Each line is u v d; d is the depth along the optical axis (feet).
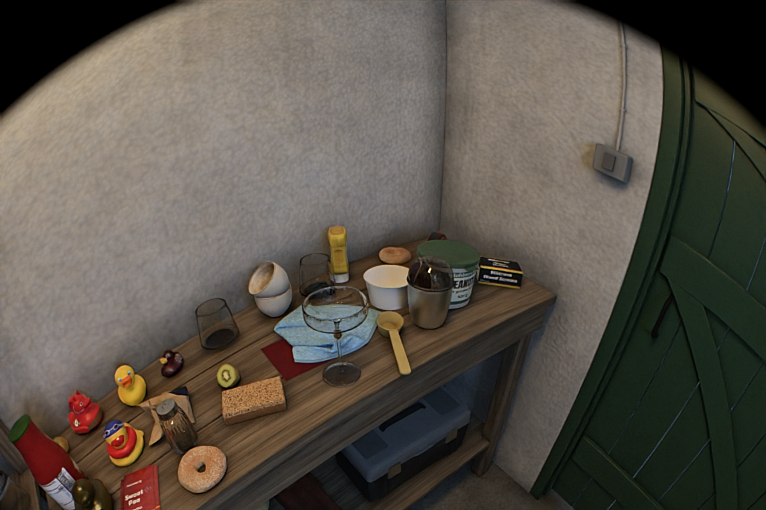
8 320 1.466
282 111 1.636
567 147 1.807
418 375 2.540
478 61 1.470
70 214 1.313
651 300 2.468
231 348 2.609
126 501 2.006
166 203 1.769
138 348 2.469
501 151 2.267
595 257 2.440
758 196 0.838
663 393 2.932
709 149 0.896
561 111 1.527
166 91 0.982
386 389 2.422
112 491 2.062
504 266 2.878
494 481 5.273
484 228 3.089
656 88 0.667
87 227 1.487
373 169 2.509
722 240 1.486
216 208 2.052
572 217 2.323
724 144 0.709
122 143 1.154
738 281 1.602
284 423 2.247
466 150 2.490
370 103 1.886
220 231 2.225
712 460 2.791
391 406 2.622
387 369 2.444
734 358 2.061
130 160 1.311
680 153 1.127
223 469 2.045
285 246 2.685
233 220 2.218
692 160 1.140
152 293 2.234
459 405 4.166
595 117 1.370
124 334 2.298
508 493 5.184
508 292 2.942
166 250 2.057
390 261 3.106
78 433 2.255
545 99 1.509
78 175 1.122
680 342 2.469
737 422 2.344
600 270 2.490
